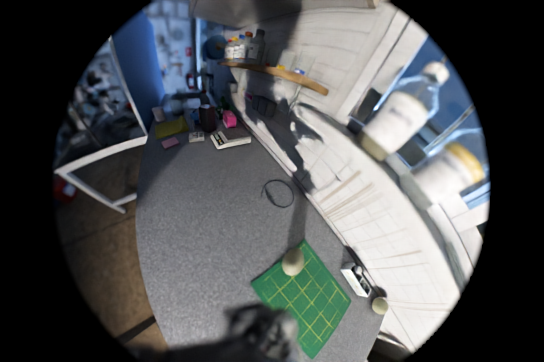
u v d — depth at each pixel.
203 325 0.136
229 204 0.337
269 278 0.240
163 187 0.294
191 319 0.136
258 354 0.056
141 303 0.412
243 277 0.229
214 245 0.255
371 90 0.152
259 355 0.056
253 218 0.333
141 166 0.303
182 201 0.293
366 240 0.275
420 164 0.099
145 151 0.346
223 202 0.335
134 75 0.297
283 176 0.483
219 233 0.277
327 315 0.198
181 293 0.163
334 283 0.261
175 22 0.766
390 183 0.119
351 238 0.321
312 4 0.105
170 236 0.227
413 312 0.129
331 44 0.157
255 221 0.329
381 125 0.116
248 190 0.389
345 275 0.278
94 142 0.327
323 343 0.147
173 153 0.387
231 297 0.193
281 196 0.414
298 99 0.313
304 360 0.117
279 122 0.427
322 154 0.327
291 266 0.227
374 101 0.157
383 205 0.216
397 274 0.193
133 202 0.846
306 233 0.349
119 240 0.592
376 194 0.226
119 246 0.566
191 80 1.867
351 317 0.197
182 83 1.874
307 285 0.246
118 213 0.708
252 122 0.596
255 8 0.161
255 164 0.480
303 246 0.317
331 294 0.238
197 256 0.225
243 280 0.224
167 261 0.191
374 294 0.250
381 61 0.105
